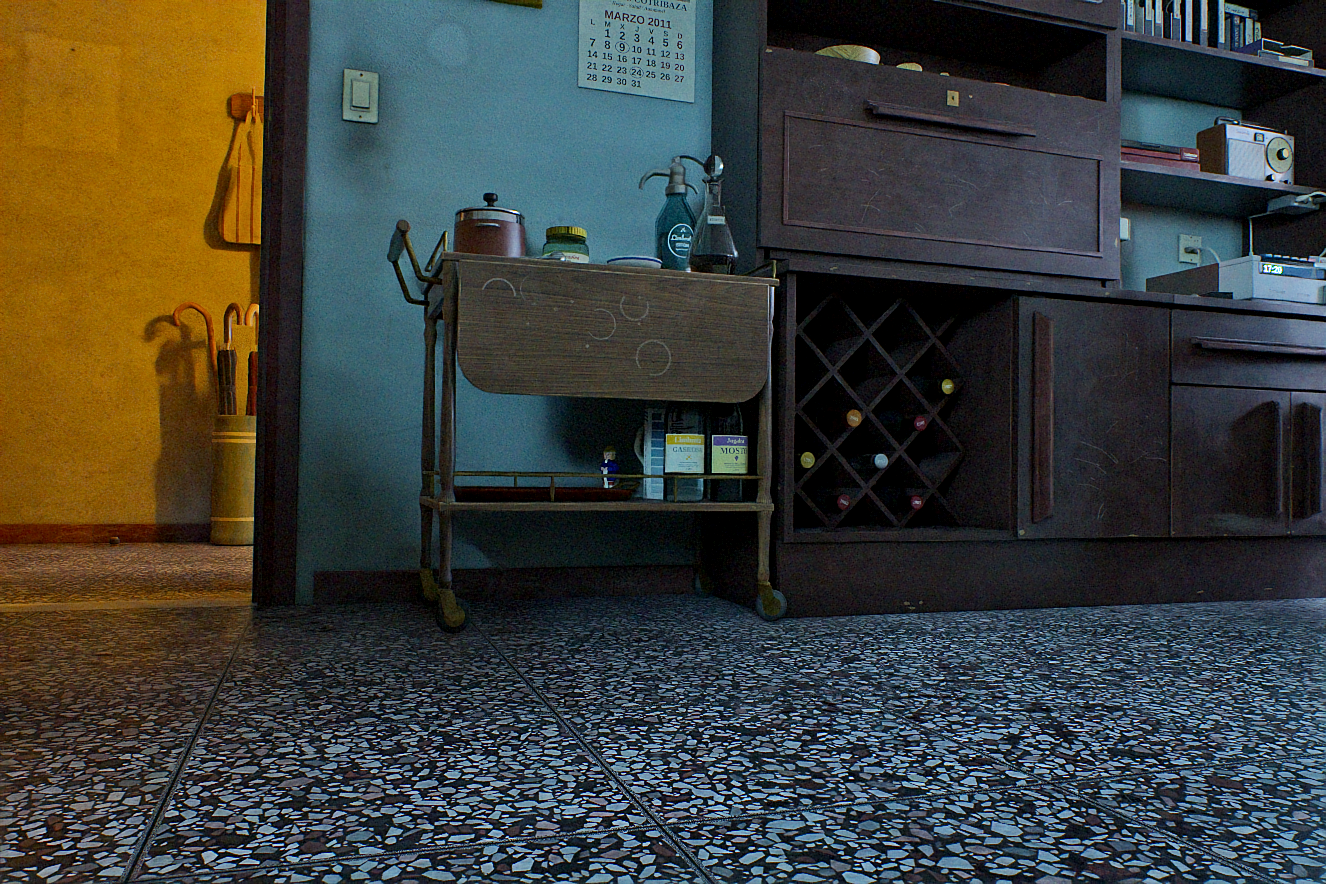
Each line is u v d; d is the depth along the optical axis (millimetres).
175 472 3678
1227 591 2381
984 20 2406
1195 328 2317
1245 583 2400
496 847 778
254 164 3784
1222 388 2341
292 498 2089
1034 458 2158
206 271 3724
